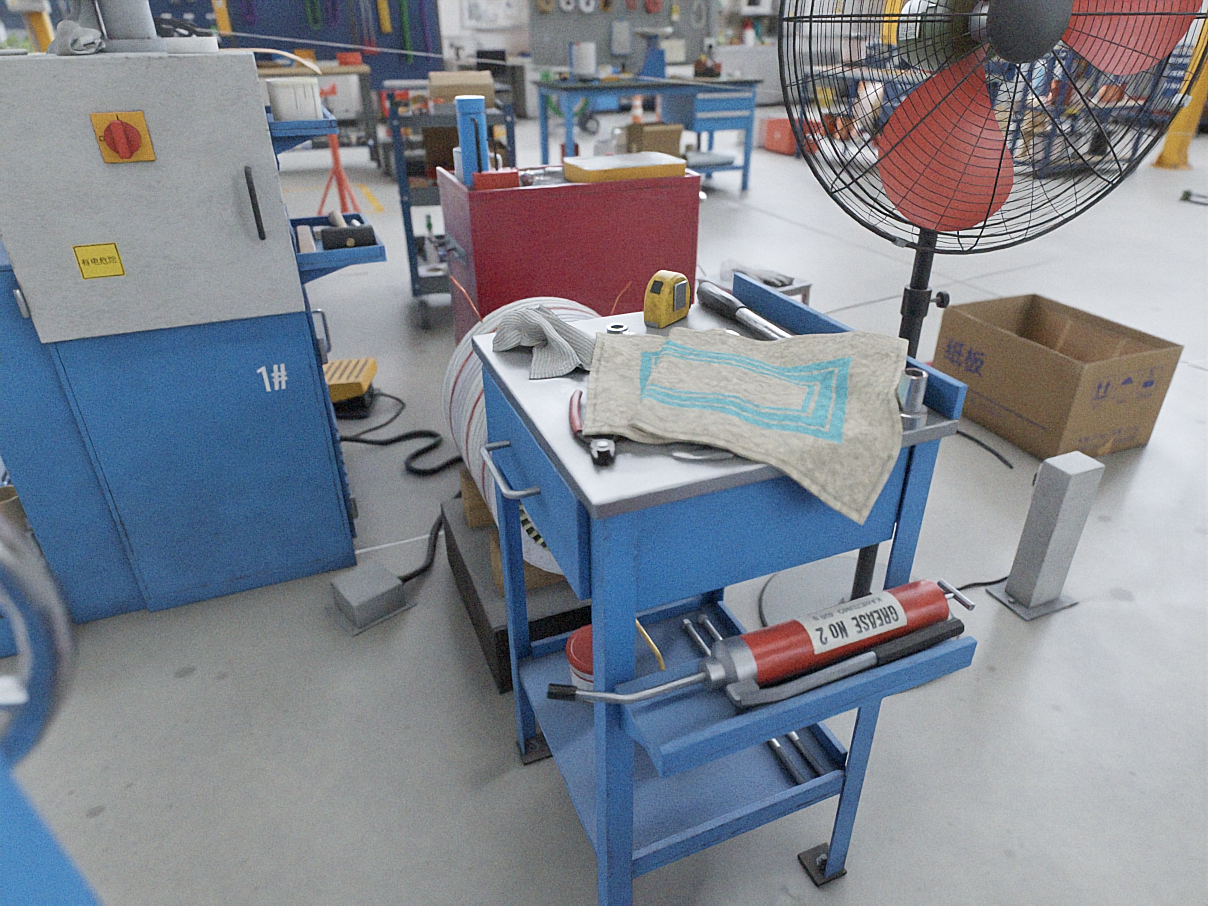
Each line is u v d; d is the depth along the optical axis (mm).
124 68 1303
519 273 1974
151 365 1541
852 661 802
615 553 740
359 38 7057
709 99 5725
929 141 1145
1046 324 2673
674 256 2114
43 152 1311
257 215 1441
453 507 1831
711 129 5835
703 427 780
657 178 1997
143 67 1312
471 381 1535
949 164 1170
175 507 1685
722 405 822
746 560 824
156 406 1578
